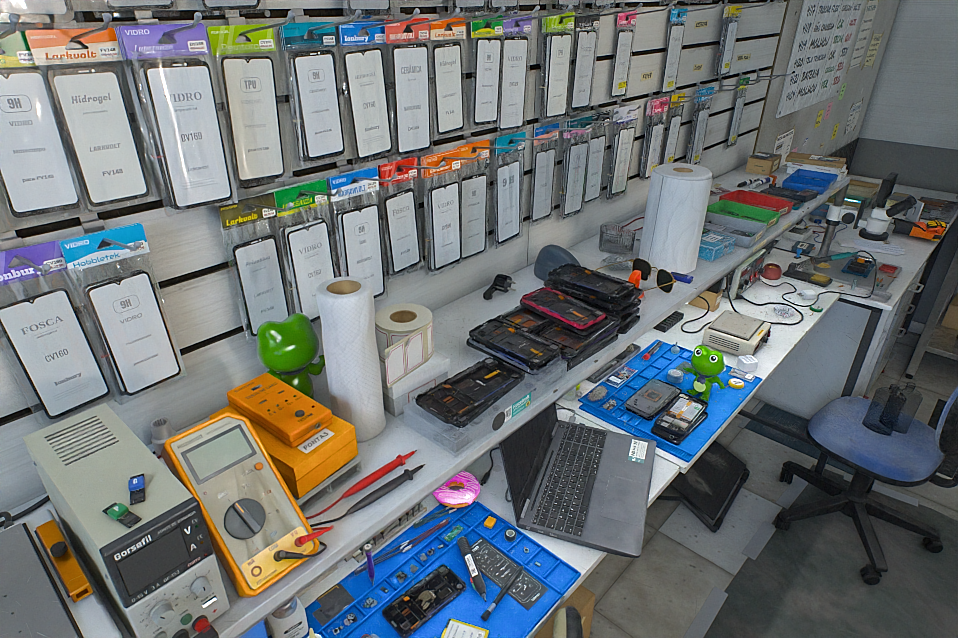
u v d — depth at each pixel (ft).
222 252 2.709
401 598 3.563
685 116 5.698
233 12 2.434
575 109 4.296
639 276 4.074
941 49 10.299
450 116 3.422
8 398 2.276
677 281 4.339
